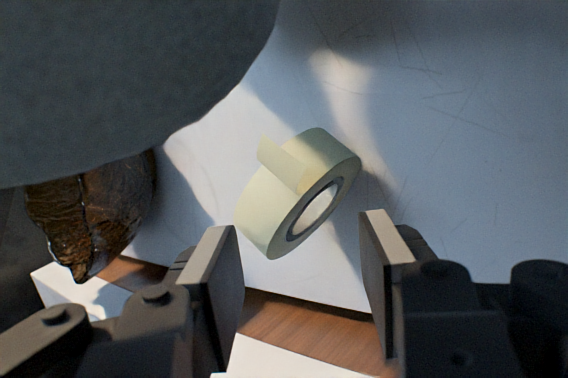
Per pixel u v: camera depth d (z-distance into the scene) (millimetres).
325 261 219
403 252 83
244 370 208
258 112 212
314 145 155
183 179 279
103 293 348
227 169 244
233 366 213
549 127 126
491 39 129
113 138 59
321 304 252
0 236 794
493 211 150
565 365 63
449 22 136
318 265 224
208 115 238
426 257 88
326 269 221
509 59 127
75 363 65
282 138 208
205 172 260
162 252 341
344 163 157
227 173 246
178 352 52
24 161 53
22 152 52
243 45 64
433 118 153
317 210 185
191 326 69
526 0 116
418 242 96
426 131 157
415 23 144
